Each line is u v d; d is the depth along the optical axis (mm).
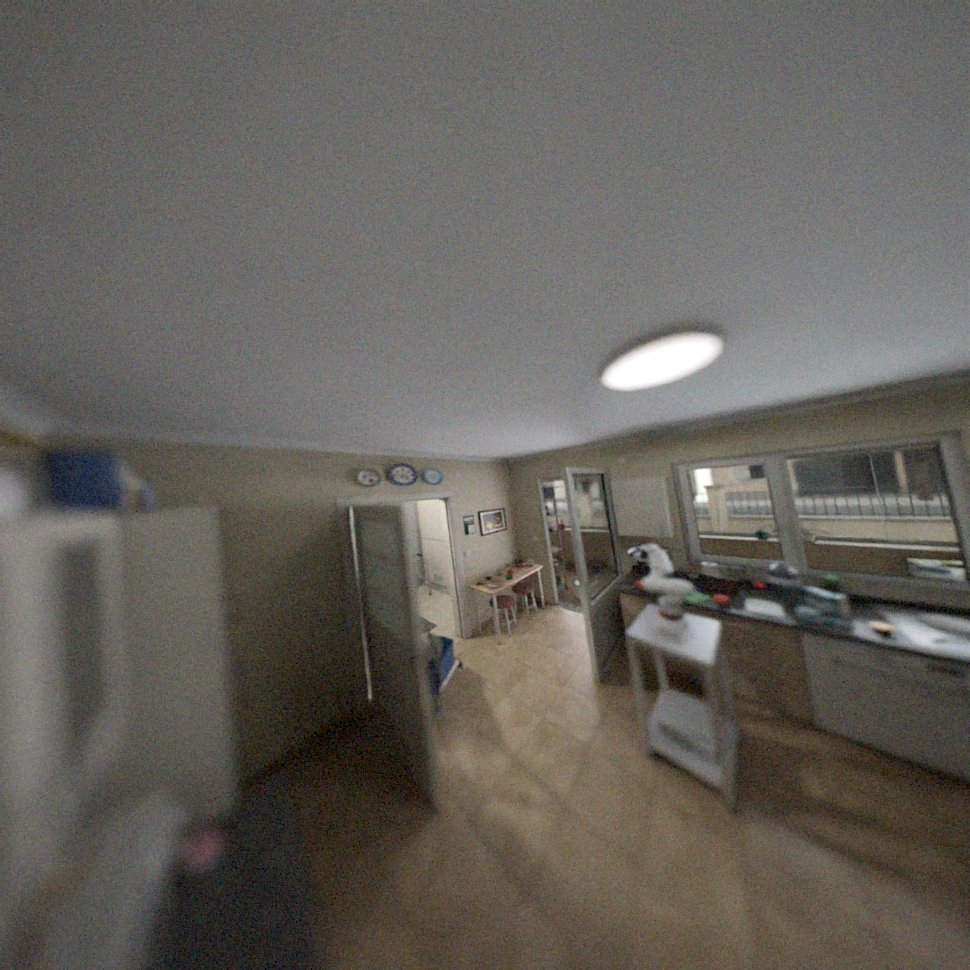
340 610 1813
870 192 410
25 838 329
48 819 368
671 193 390
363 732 1654
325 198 363
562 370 959
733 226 450
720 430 2049
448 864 1035
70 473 695
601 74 271
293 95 270
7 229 371
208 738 777
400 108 284
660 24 244
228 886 594
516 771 1357
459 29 239
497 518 3252
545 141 321
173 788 719
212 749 780
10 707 323
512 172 349
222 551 1360
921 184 404
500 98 283
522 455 3293
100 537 596
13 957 396
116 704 589
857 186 400
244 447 1548
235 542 1464
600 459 2718
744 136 330
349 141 307
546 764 1380
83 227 376
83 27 224
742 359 982
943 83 297
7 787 310
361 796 1296
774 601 1694
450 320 637
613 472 2634
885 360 1097
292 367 797
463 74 265
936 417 1427
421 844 1100
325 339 674
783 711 1547
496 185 363
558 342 771
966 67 286
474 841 1097
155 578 744
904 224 471
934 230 488
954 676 1128
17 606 345
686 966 781
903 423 1497
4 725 313
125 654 691
